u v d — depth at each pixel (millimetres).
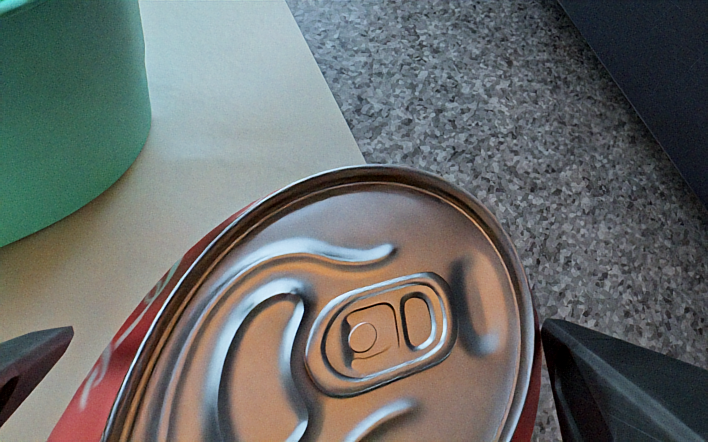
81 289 182
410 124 243
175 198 200
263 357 86
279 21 250
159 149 206
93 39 147
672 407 75
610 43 265
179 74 223
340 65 248
